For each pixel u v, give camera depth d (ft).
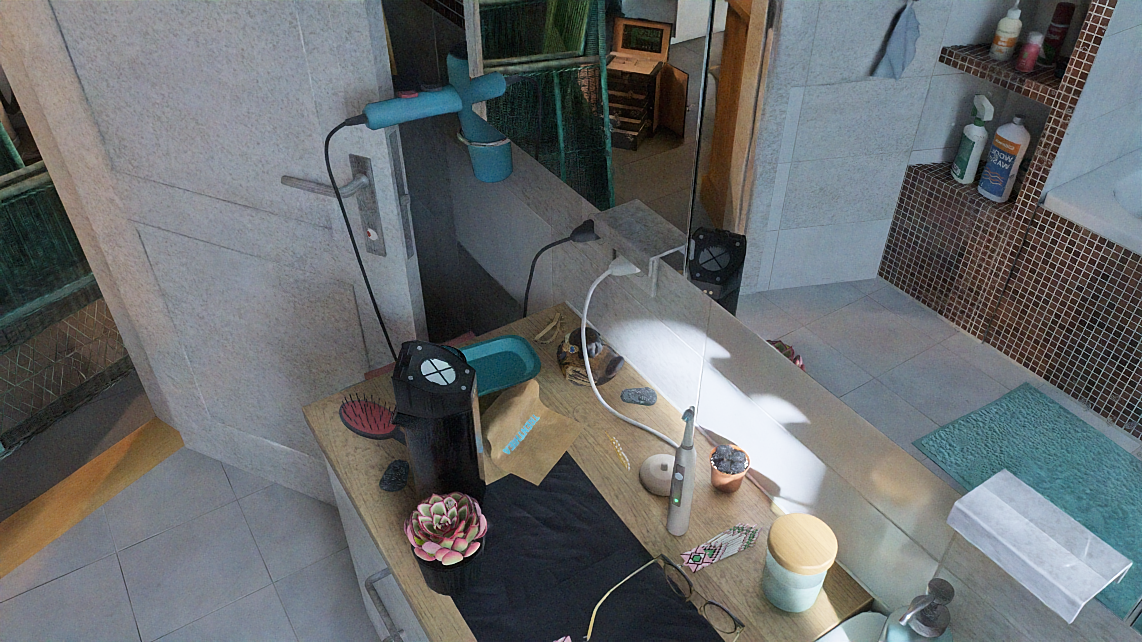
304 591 6.682
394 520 3.710
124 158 5.643
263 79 4.705
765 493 3.813
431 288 7.034
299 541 7.046
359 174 4.785
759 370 3.556
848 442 3.234
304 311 5.813
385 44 4.371
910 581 3.209
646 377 4.393
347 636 6.383
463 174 5.570
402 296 5.296
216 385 6.903
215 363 6.706
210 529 7.141
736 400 3.779
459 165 5.574
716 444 4.034
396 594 3.977
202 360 6.762
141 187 5.753
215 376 6.825
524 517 3.715
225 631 6.417
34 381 8.545
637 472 3.918
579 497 3.802
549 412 4.210
